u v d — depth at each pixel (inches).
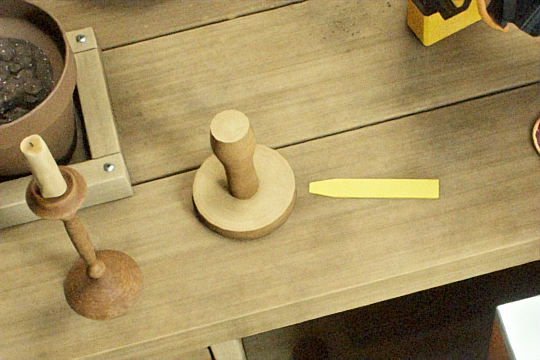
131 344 34.17
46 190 29.56
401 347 49.88
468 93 37.12
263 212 35.08
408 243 34.99
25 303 34.88
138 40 38.85
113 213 36.01
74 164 35.45
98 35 38.94
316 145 36.63
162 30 38.87
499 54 37.69
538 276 50.55
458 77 37.40
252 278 34.79
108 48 38.81
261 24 38.74
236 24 38.80
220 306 34.46
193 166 36.59
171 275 34.99
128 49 38.62
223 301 34.53
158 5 39.33
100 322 34.47
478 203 35.42
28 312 34.74
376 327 50.10
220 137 32.46
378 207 35.56
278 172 35.64
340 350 49.98
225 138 32.43
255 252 35.16
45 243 35.70
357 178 36.04
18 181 35.29
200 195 35.46
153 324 34.34
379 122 37.01
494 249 34.79
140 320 34.42
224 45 38.47
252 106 37.39
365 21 38.55
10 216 35.49
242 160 33.17
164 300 34.65
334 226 35.37
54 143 35.17
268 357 50.04
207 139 36.96
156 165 36.66
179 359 38.64
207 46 38.49
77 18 39.29
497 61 37.58
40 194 29.98
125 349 34.31
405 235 35.11
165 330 34.24
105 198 35.94
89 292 34.38
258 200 35.27
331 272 34.73
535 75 37.26
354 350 49.94
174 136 37.08
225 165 33.60
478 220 35.18
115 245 35.53
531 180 35.65
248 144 32.83
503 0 32.35
